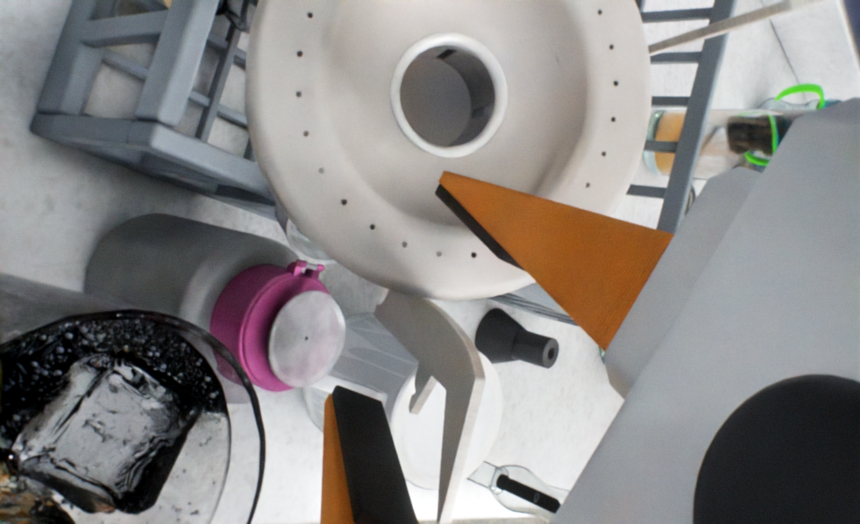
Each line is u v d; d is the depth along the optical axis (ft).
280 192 0.341
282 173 0.338
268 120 0.334
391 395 1.037
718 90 2.527
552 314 1.538
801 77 3.170
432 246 0.359
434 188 0.380
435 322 0.356
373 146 0.369
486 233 0.273
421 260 0.358
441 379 0.327
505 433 1.804
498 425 1.152
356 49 0.359
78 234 0.929
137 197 0.982
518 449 1.865
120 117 0.947
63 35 0.864
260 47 0.330
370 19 0.358
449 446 0.297
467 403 0.288
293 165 0.339
